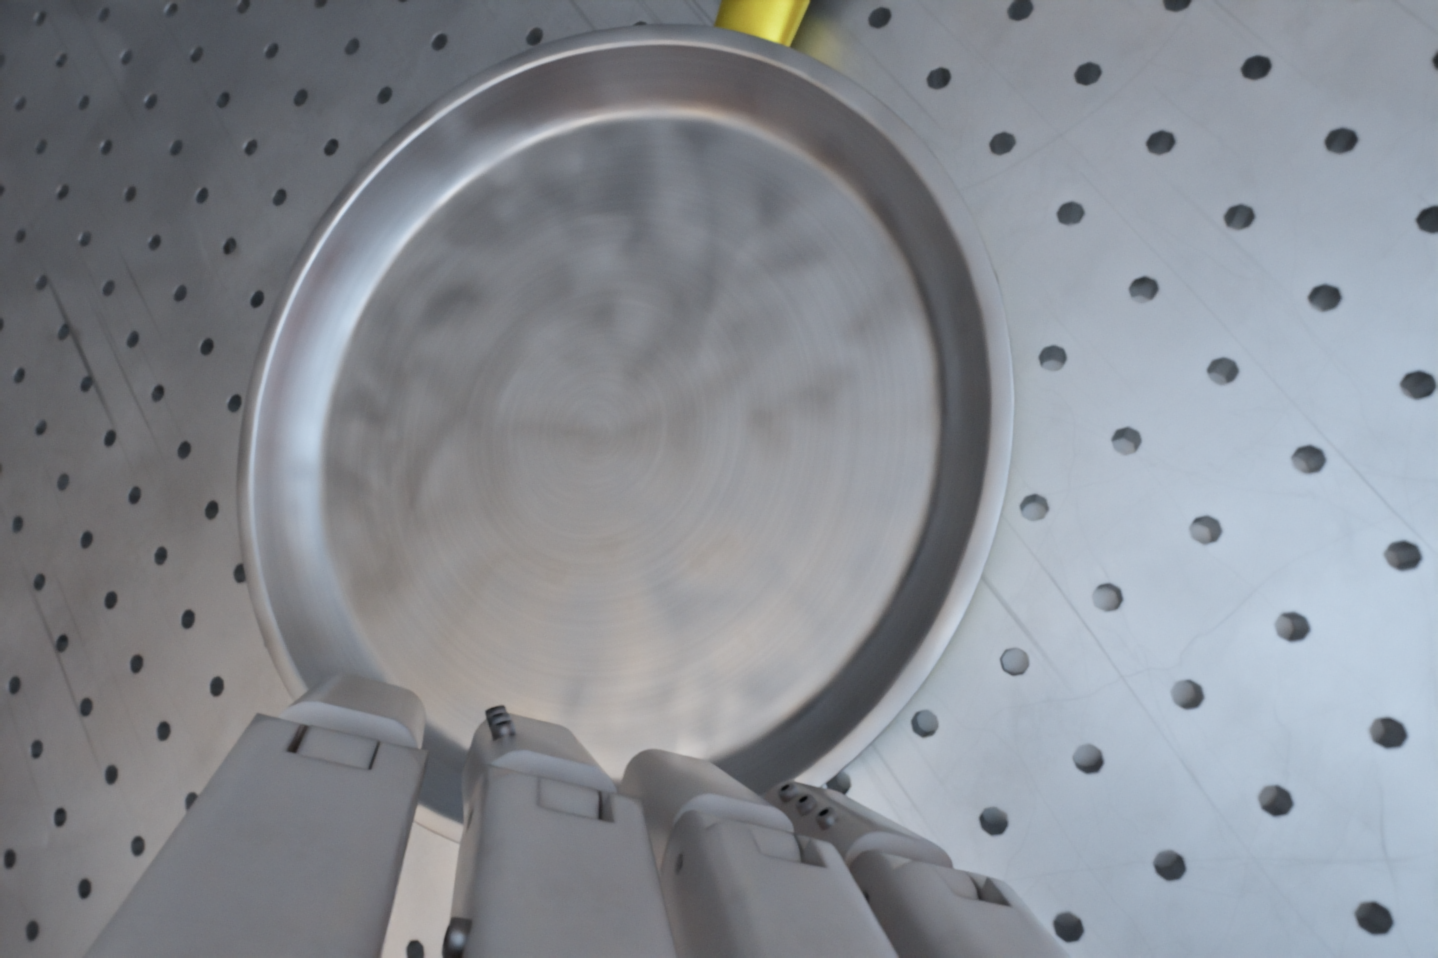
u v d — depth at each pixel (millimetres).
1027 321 214
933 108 229
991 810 212
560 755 91
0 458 330
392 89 293
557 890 63
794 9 230
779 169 239
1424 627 179
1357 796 179
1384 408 187
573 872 66
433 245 274
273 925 51
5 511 325
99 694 297
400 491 265
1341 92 198
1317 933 178
